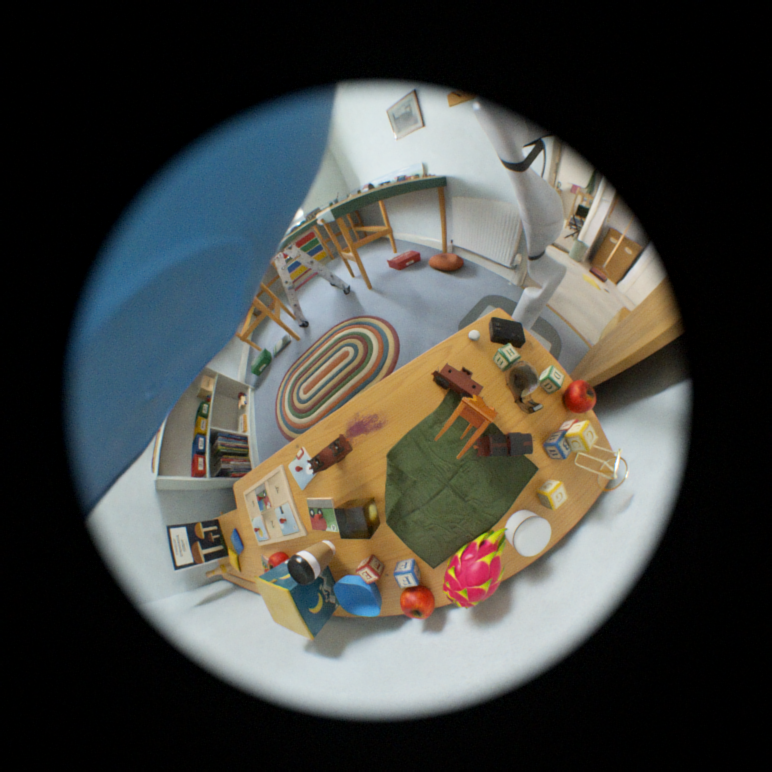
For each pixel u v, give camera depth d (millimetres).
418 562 191
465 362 287
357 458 301
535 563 113
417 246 1430
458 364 291
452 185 491
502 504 180
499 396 242
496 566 105
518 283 774
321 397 1053
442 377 269
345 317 1281
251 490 366
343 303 1385
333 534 259
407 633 103
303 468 328
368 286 1289
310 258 959
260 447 1154
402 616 152
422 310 1016
